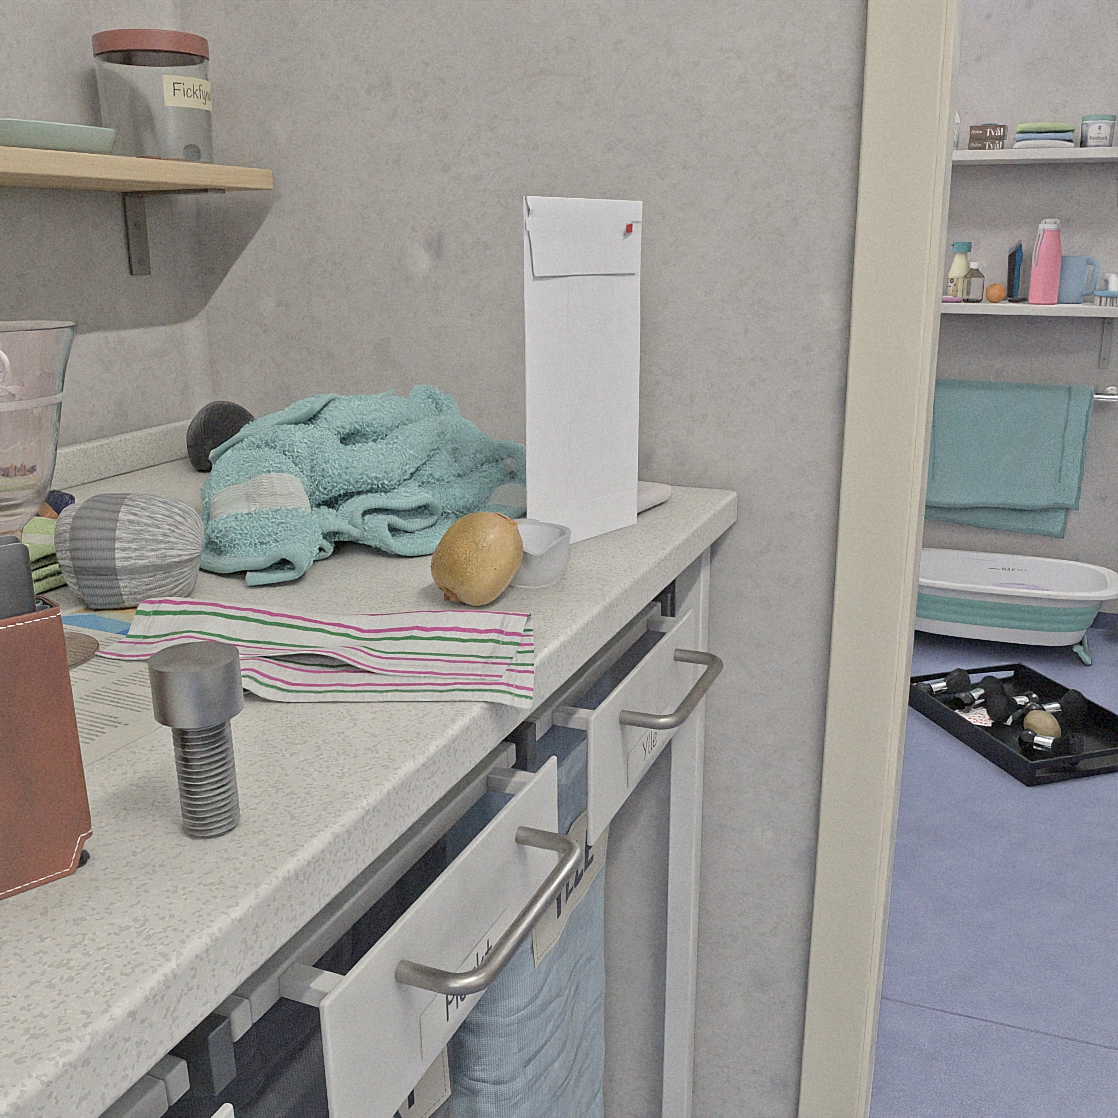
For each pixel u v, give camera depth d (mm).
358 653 540
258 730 469
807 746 973
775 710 976
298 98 997
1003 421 3086
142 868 364
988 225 3064
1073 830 2125
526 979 811
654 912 1079
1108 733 2523
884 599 901
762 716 982
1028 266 3052
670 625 895
